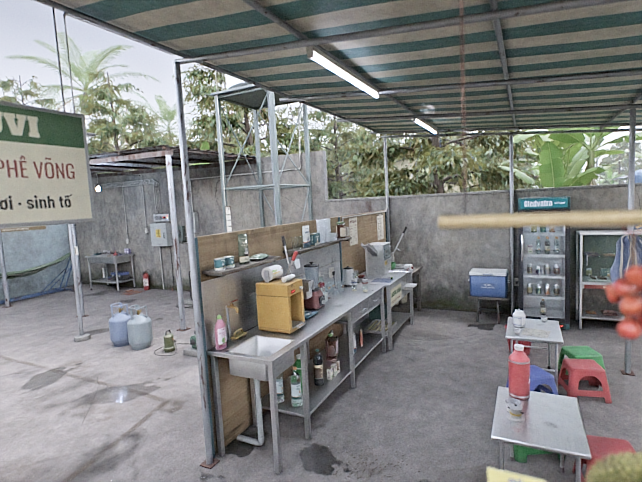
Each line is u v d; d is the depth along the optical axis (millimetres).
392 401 3646
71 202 1978
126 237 9646
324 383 3675
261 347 3172
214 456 2962
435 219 6364
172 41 2539
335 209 7118
